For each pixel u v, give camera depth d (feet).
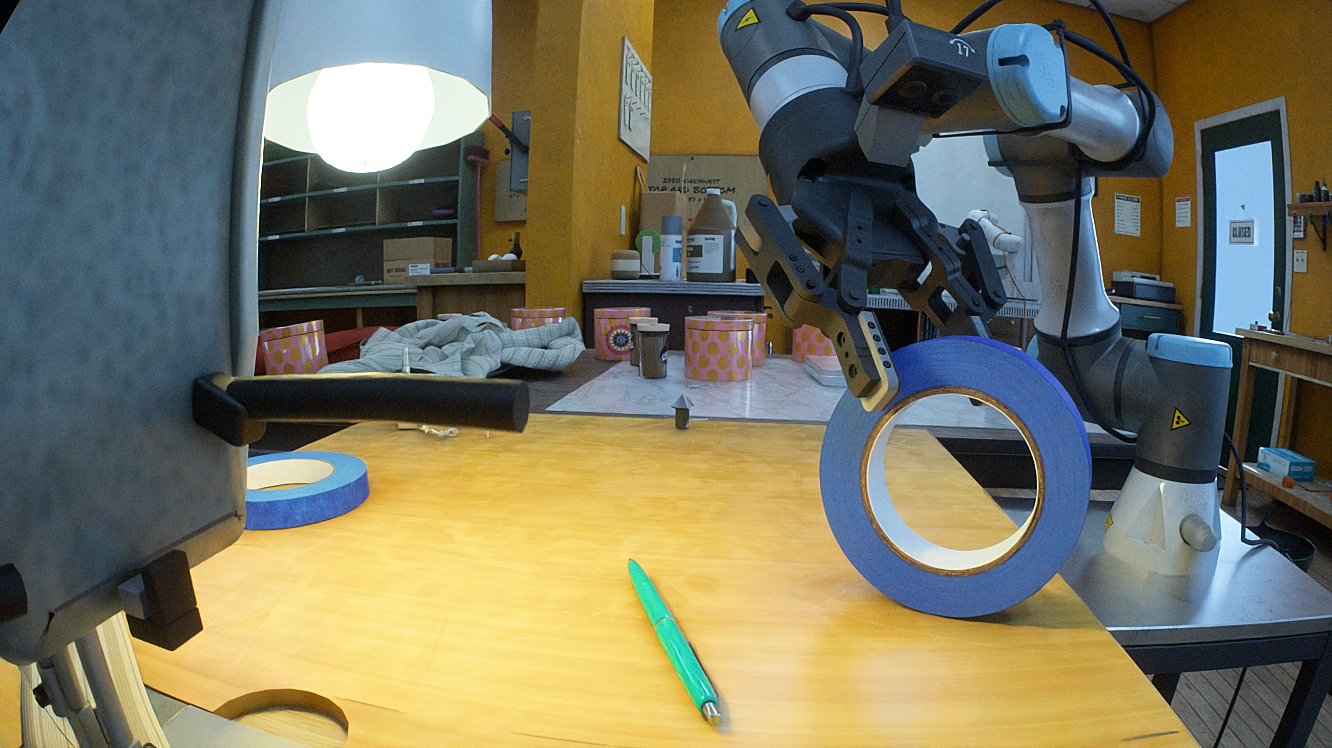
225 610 0.890
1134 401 1.899
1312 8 6.856
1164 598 1.632
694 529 1.379
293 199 14.429
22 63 0.176
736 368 3.737
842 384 3.668
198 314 0.366
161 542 0.335
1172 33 11.854
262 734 0.627
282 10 0.728
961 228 1.184
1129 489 1.945
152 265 0.317
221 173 0.371
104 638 0.722
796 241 1.015
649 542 1.305
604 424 2.278
